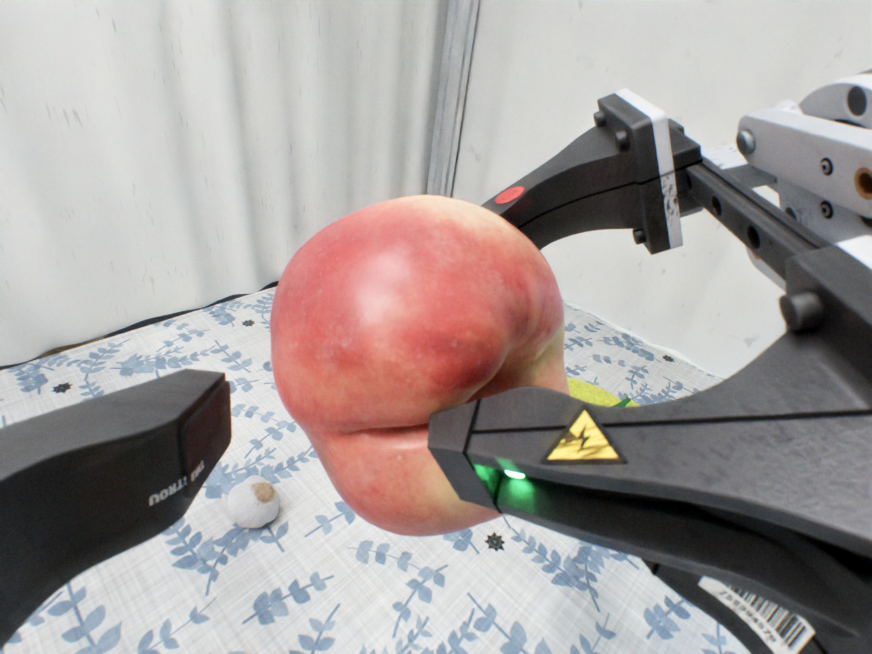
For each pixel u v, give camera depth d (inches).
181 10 22.90
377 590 16.92
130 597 15.81
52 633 14.70
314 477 20.66
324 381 3.94
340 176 34.05
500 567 18.18
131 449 2.87
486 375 3.86
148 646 14.70
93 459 2.73
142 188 25.12
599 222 6.54
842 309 2.39
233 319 29.98
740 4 24.20
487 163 37.94
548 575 18.13
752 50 24.44
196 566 16.90
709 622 17.32
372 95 33.31
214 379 3.68
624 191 6.07
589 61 30.01
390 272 3.79
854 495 2.02
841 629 2.39
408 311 3.67
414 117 37.13
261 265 32.81
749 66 24.71
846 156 3.38
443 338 3.65
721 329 29.86
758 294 27.81
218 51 24.55
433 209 4.32
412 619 16.24
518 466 3.01
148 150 24.43
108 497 2.87
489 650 15.71
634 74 28.77
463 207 4.47
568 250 35.53
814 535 2.08
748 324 28.71
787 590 2.56
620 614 17.19
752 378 2.66
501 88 34.88
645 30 27.61
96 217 24.42
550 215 6.56
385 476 4.16
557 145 33.31
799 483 2.15
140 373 24.88
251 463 20.90
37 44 19.94
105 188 24.16
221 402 3.71
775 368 2.64
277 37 26.68
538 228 6.58
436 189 40.30
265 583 16.68
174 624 15.29
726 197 4.77
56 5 19.76
